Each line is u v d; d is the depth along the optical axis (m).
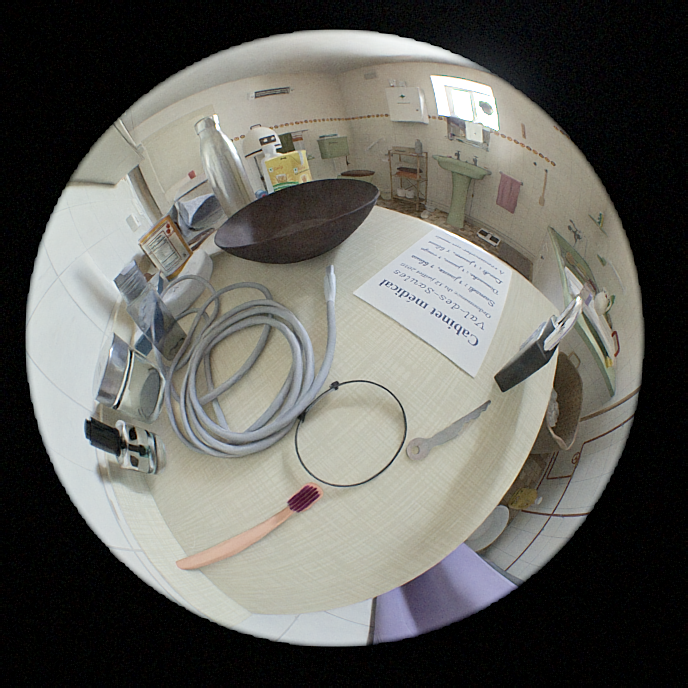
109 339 0.077
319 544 0.060
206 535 0.057
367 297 0.140
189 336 0.144
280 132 1.225
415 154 1.284
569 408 0.315
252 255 0.135
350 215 0.120
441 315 0.121
